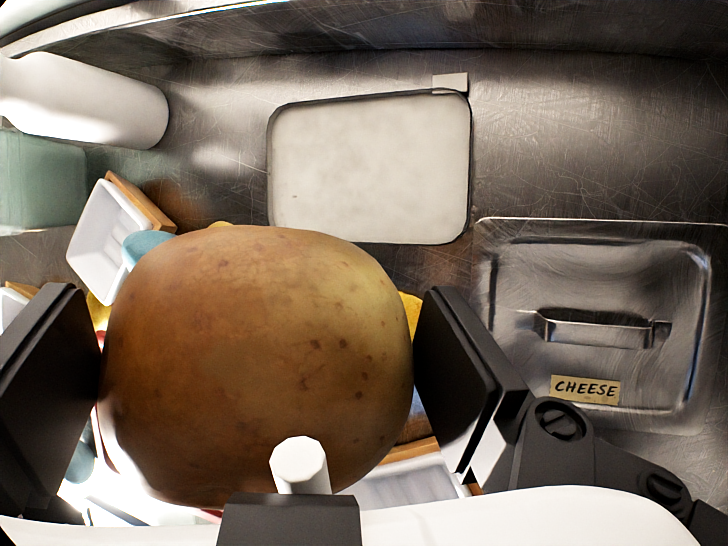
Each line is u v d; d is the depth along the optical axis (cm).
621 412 27.3
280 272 8.0
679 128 24.4
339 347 8.0
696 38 20.3
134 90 34.6
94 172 43.7
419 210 30.8
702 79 23.4
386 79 30.8
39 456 6.2
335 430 8.2
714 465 25.6
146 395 7.4
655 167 25.2
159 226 36.1
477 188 29.5
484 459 7.5
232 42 31.3
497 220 28.7
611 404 27.7
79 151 44.4
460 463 8.2
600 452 6.8
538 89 27.2
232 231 9.1
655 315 26.2
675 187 24.9
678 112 24.2
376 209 32.0
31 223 49.7
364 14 24.7
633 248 26.2
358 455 8.7
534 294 28.9
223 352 7.2
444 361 9.0
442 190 30.0
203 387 7.2
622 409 27.4
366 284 8.9
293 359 7.5
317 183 33.5
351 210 32.7
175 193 39.6
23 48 33.7
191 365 7.2
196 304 7.5
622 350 27.2
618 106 25.5
